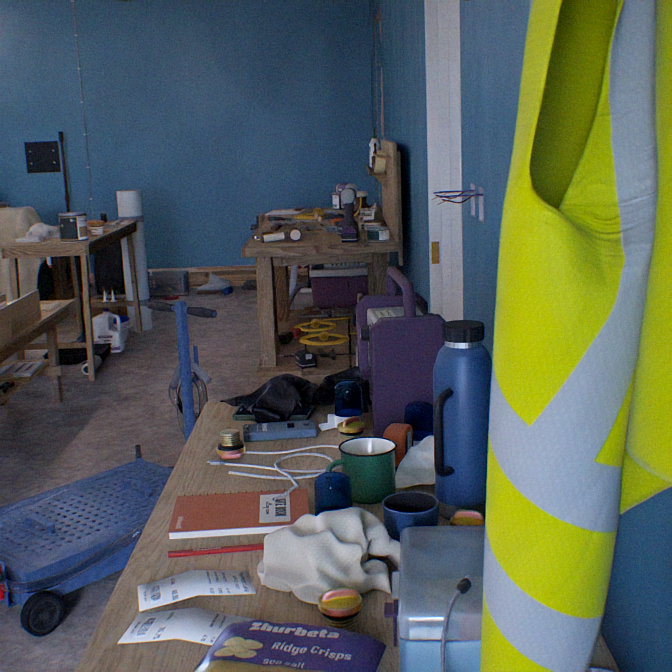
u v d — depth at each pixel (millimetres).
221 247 9302
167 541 1408
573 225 612
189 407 3443
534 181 718
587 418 641
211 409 2069
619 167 645
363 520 1272
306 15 8840
